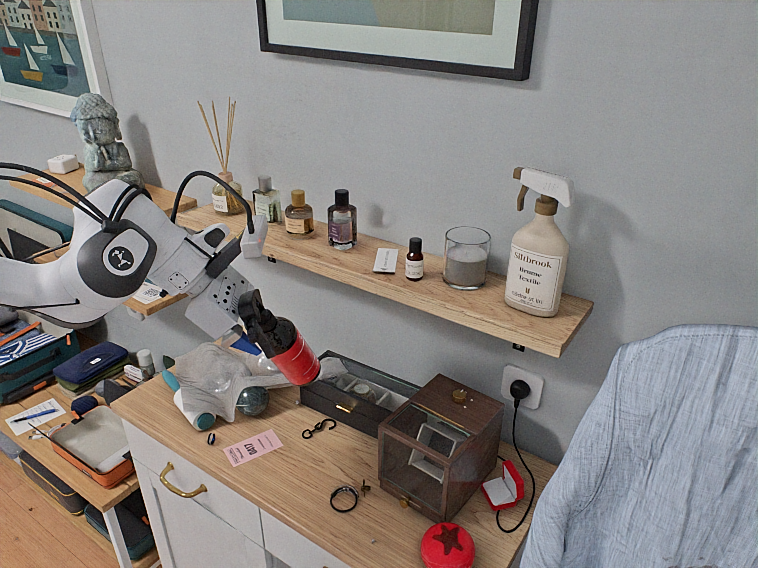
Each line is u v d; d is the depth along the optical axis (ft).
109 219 2.406
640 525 1.971
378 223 3.938
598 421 1.913
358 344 4.551
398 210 3.796
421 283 3.418
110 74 4.982
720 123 2.576
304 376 3.400
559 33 2.806
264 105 4.102
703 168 2.685
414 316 4.092
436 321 3.994
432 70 3.156
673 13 2.512
